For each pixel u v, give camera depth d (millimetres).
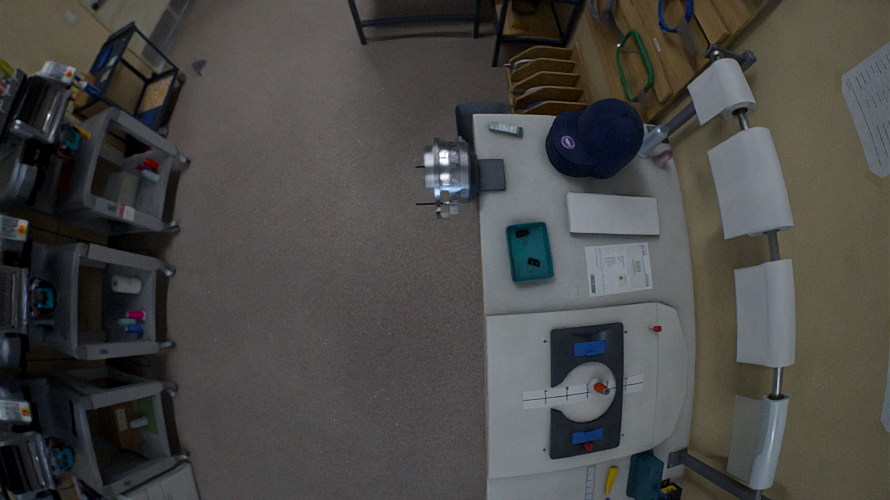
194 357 1663
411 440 1603
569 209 886
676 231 887
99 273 1597
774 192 409
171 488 1219
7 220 516
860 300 285
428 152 818
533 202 900
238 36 2117
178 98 2017
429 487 1548
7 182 544
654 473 667
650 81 920
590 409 778
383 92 1967
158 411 1389
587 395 785
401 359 1686
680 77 796
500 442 765
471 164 867
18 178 584
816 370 374
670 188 911
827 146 354
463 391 1655
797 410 401
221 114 1967
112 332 1470
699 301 845
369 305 1736
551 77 1627
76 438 763
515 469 749
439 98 1955
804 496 285
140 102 1856
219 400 1618
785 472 372
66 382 900
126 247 1791
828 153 354
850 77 249
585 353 791
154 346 1485
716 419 683
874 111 214
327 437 1598
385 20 1834
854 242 306
